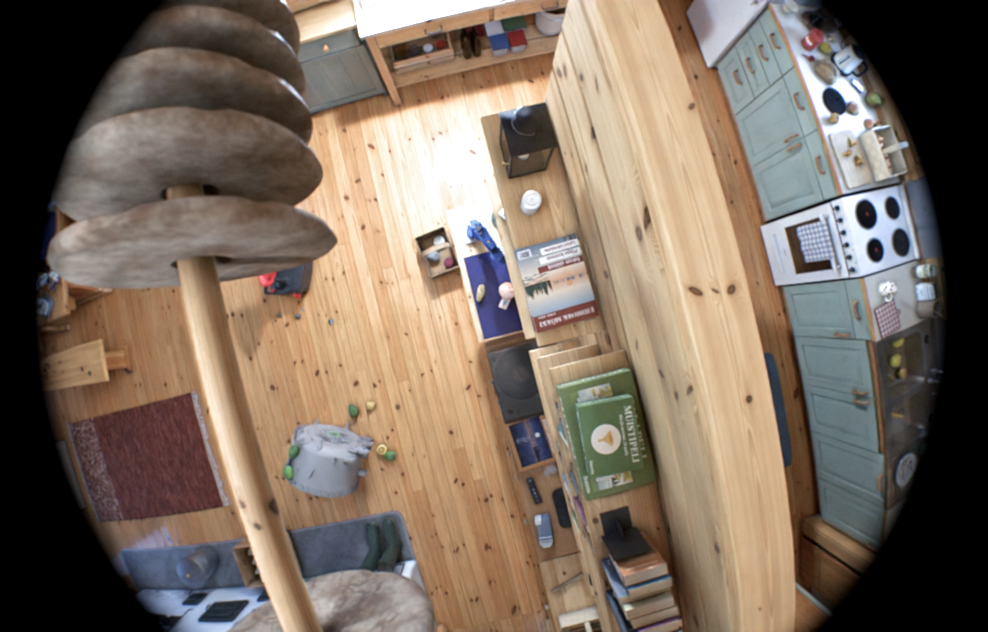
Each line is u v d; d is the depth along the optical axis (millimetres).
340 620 380
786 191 2613
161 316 3007
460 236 2289
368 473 2997
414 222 3021
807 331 2736
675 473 971
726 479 701
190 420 2991
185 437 2989
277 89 327
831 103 2118
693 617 1027
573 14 856
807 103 2193
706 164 708
